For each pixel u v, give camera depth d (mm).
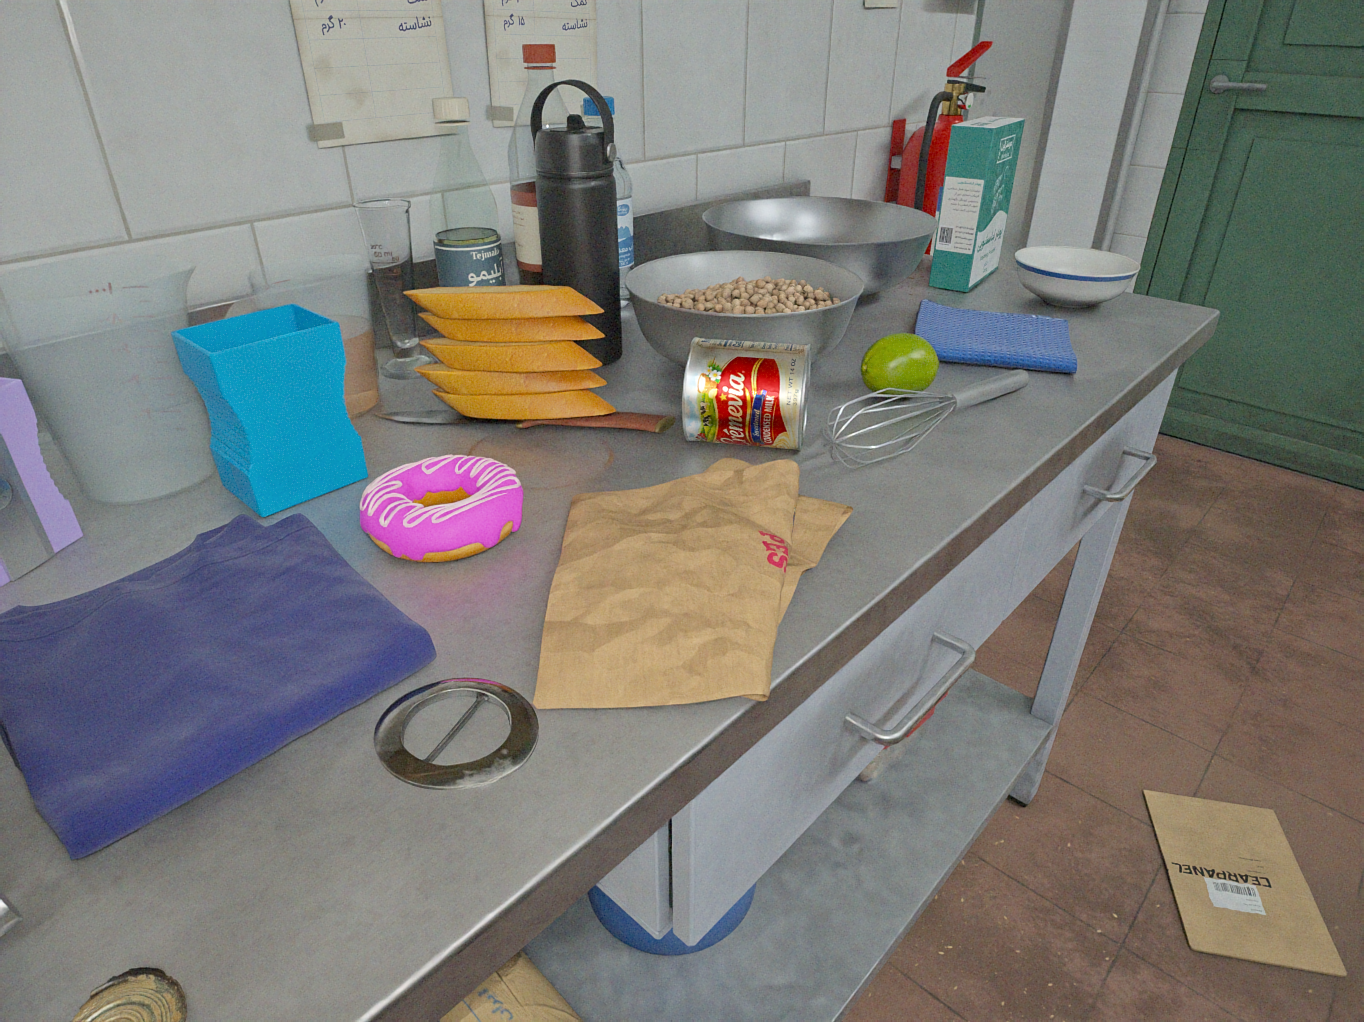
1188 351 902
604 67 952
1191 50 2228
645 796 359
